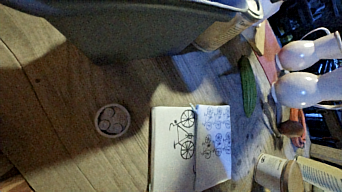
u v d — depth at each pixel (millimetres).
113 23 79
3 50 110
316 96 248
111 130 141
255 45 332
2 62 108
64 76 134
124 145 156
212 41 204
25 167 105
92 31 79
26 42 117
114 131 138
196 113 195
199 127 193
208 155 197
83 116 139
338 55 293
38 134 113
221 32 176
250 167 266
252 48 344
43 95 120
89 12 50
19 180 103
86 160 132
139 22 87
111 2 50
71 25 63
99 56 123
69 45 140
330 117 1460
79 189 123
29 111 112
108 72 159
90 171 132
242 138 262
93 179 132
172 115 183
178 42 152
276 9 284
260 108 316
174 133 180
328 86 229
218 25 166
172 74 203
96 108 147
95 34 84
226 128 220
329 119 1476
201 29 125
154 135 165
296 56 341
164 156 166
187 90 212
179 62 213
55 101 126
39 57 122
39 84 119
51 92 125
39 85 119
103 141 145
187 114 195
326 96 237
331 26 2602
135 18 81
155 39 126
